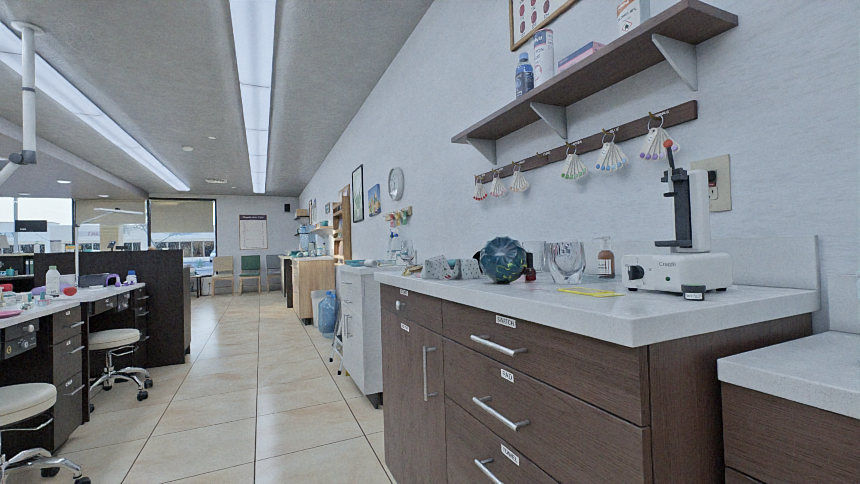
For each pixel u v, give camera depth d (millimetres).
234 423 2207
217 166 6148
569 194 1247
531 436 704
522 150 1465
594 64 954
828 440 432
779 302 628
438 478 1087
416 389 1230
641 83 1005
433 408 1109
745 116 792
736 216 811
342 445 1923
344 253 4224
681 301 604
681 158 914
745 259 782
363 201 3719
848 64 653
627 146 1047
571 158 1172
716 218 846
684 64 856
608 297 670
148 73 2929
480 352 876
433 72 2192
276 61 2803
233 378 2996
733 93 811
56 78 2853
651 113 922
